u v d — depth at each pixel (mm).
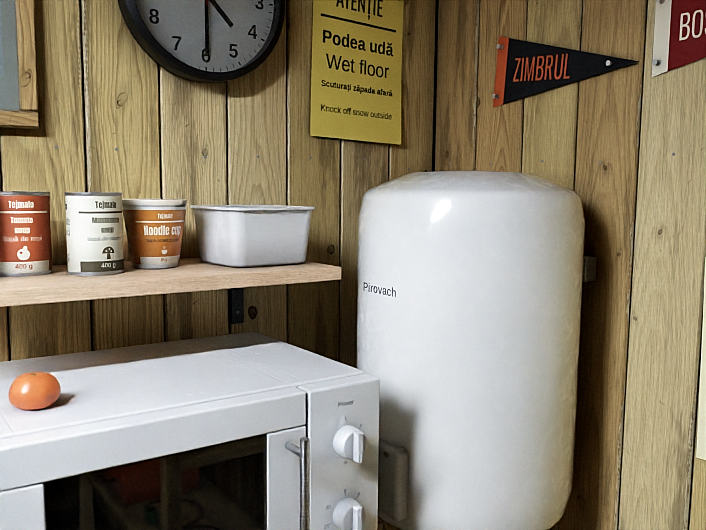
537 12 1230
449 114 1424
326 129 1301
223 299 1220
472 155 1378
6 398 804
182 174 1155
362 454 868
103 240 926
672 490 1074
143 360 987
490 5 1318
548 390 1007
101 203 920
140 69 1098
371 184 1382
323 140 1308
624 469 1140
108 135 1080
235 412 796
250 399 815
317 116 1289
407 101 1415
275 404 826
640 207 1090
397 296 1011
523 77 1259
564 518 1246
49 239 941
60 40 1027
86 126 1062
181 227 1025
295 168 1279
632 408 1122
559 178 1212
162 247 1004
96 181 1076
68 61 1036
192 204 1170
